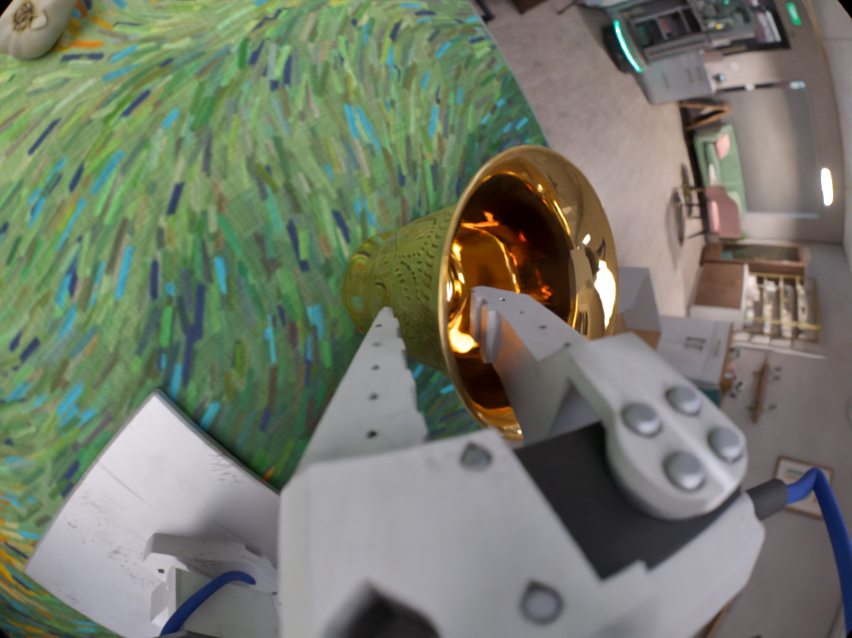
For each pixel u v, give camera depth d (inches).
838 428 39.09
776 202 122.78
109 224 3.70
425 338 3.87
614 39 71.37
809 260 106.67
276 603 4.94
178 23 3.43
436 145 7.06
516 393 3.22
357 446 1.99
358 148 6.05
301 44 4.95
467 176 7.66
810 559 26.22
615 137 78.06
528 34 54.40
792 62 60.16
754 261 122.80
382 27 5.80
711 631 30.88
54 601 2.38
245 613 3.33
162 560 3.68
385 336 3.28
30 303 2.90
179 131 4.11
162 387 4.52
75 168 3.09
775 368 64.33
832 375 48.32
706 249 153.35
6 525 2.06
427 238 3.82
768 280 120.12
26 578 2.02
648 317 78.72
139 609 3.59
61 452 3.29
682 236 125.22
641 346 2.08
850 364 44.04
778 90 79.56
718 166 127.54
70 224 3.24
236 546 4.90
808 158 87.54
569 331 3.03
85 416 3.65
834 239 95.32
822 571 21.35
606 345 2.12
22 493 2.56
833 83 44.74
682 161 127.65
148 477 4.08
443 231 3.49
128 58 3.10
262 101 4.83
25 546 2.29
